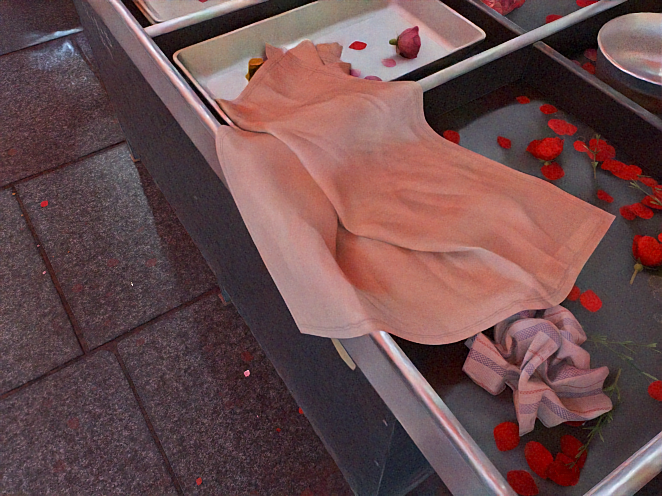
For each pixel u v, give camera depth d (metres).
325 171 0.503
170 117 0.993
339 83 0.615
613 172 0.569
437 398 0.365
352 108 0.539
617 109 0.572
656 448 0.348
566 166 0.576
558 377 0.408
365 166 0.545
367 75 0.662
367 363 0.431
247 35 0.665
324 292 0.423
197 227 1.269
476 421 0.418
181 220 1.428
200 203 1.113
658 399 0.427
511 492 0.331
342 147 0.524
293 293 0.479
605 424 0.418
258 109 0.620
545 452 0.403
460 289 0.470
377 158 0.557
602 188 0.558
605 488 0.335
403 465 0.864
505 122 0.616
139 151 1.529
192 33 0.652
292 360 1.018
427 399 0.364
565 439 0.410
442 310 0.454
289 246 0.446
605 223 0.530
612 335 0.461
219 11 0.653
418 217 0.520
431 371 0.441
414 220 0.515
